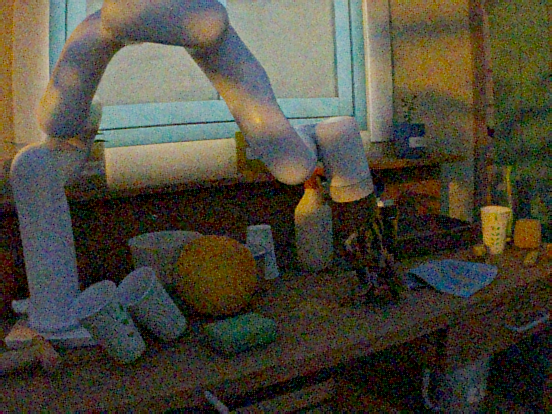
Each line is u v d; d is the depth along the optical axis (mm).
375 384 1558
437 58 1619
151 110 1220
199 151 1274
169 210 1222
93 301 734
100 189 1056
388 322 856
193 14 706
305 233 1153
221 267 858
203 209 1264
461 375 1241
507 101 1623
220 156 1303
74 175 875
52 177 777
